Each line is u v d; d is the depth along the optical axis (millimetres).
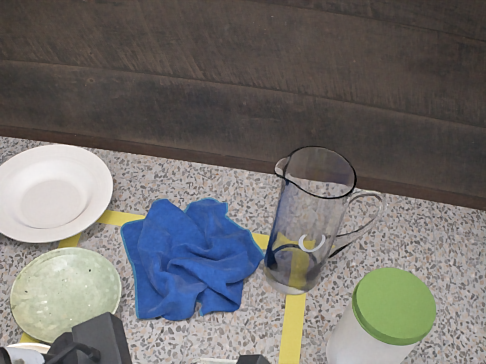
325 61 812
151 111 969
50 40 877
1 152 1071
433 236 962
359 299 686
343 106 876
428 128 873
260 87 879
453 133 869
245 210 990
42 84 962
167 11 794
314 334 848
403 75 801
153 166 1051
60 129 1051
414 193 1004
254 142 983
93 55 888
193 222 950
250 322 859
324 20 755
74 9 819
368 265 924
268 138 968
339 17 746
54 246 939
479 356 826
